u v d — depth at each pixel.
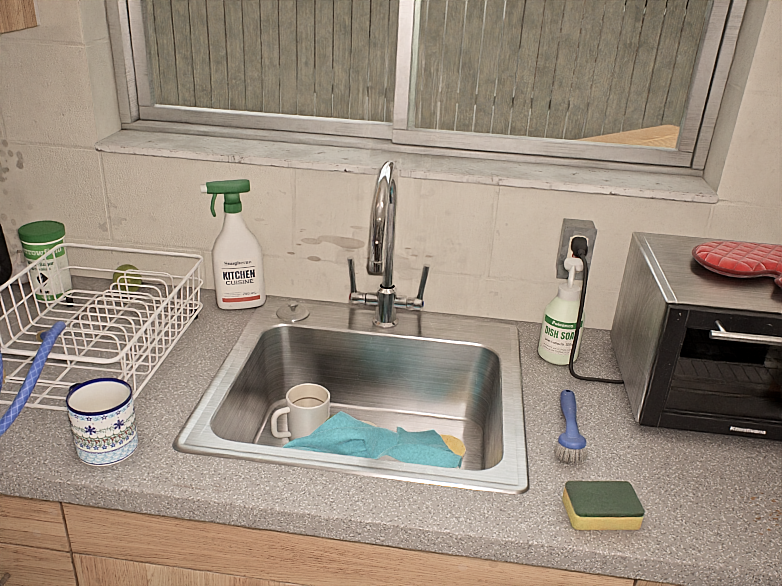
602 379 1.292
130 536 1.097
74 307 1.455
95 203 1.502
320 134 1.514
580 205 1.370
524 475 1.058
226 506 0.988
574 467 1.086
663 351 1.087
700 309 1.053
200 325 1.414
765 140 1.273
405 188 1.399
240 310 1.477
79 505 1.081
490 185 1.375
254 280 1.452
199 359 1.304
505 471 1.067
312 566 1.075
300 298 1.537
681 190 1.324
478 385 1.423
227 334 1.388
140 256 1.545
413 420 1.453
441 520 0.975
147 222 1.506
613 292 1.441
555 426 1.175
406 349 1.419
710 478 1.078
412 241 1.448
